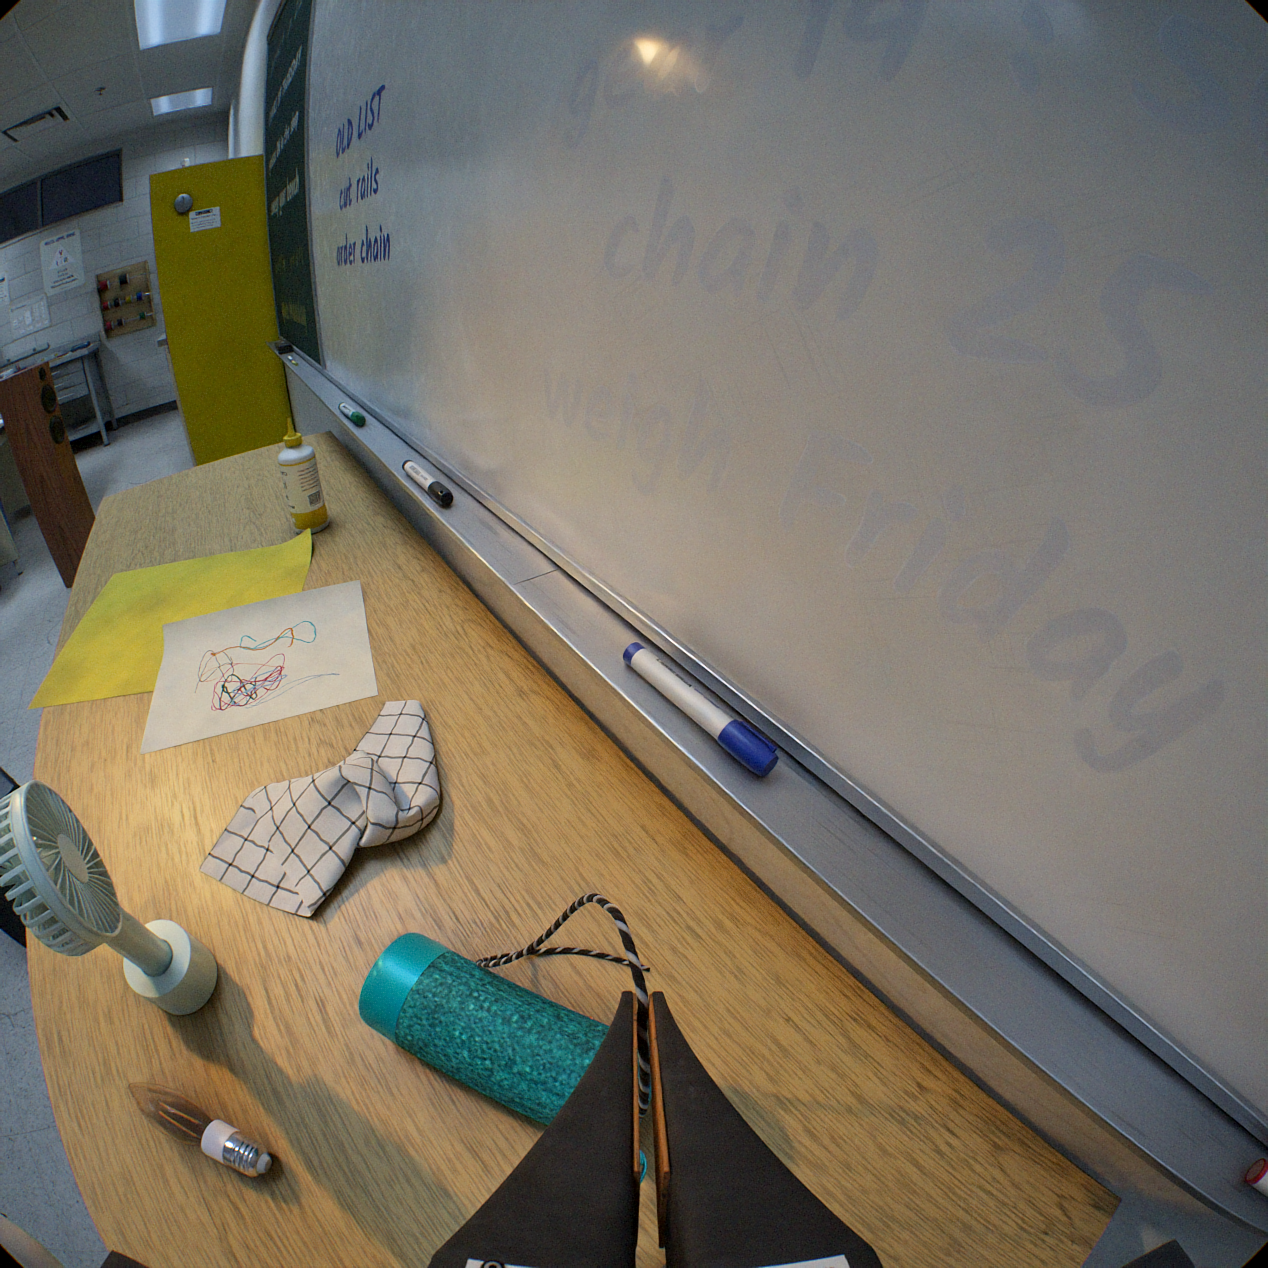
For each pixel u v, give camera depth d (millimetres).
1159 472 138
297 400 1805
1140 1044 174
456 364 540
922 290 182
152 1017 258
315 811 395
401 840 420
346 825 396
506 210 375
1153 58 64
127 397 3804
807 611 296
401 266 580
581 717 550
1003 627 208
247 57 1571
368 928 356
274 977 310
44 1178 302
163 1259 114
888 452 225
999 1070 281
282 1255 157
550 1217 57
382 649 606
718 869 425
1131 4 52
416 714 519
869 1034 316
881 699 274
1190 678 146
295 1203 190
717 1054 308
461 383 545
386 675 573
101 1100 191
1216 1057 134
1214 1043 137
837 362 227
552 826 448
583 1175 69
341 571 729
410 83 416
